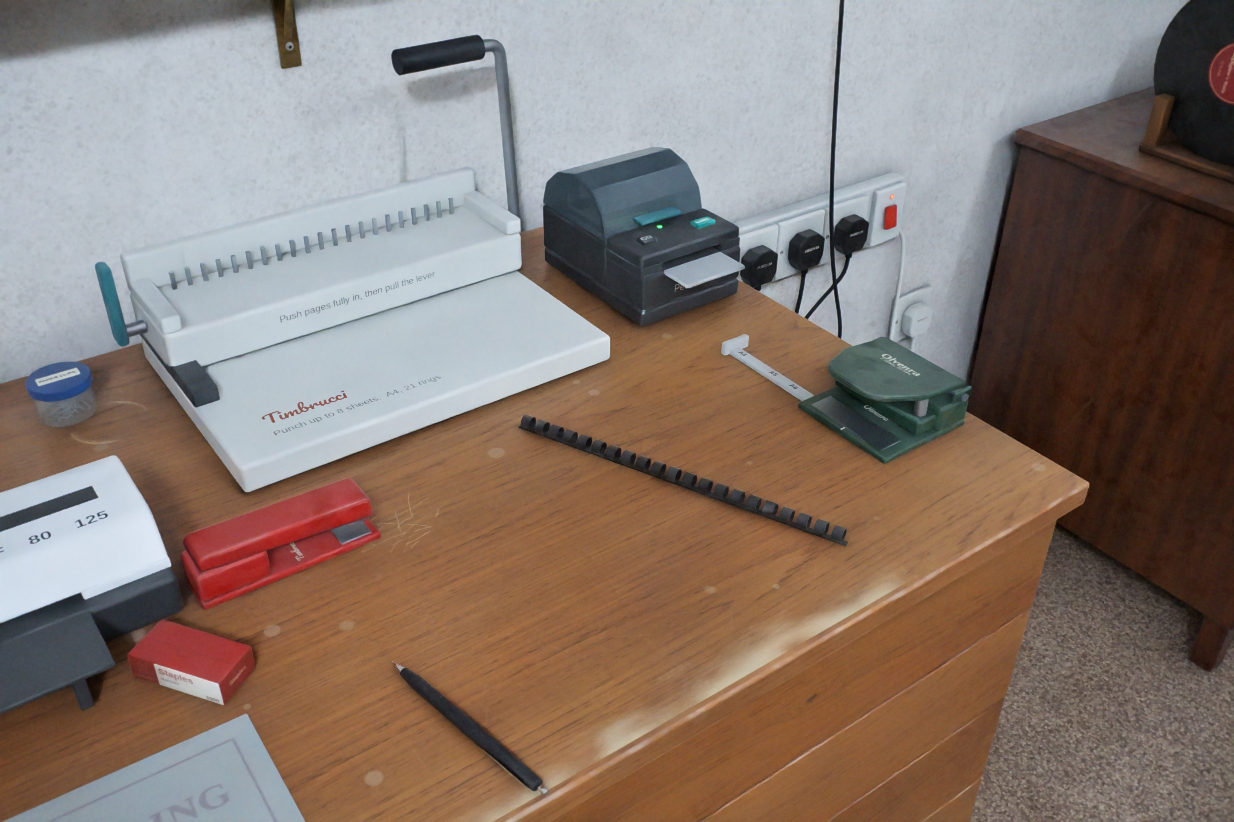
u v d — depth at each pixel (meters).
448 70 1.186
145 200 1.061
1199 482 1.731
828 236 1.625
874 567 0.837
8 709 0.672
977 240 1.919
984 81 1.732
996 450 0.960
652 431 0.977
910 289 1.868
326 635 0.773
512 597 0.806
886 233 1.703
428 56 1.038
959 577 0.886
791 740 0.843
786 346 1.097
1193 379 1.684
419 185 1.131
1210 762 1.684
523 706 0.724
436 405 0.964
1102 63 1.899
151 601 0.764
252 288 1.022
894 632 0.863
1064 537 2.107
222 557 0.780
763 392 1.029
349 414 0.939
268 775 0.675
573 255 1.174
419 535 0.860
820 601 0.806
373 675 0.744
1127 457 1.822
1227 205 1.542
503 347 1.030
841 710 0.870
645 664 0.755
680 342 1.100
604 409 1.003
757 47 1.426
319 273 1.048
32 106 0.967
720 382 1.042
